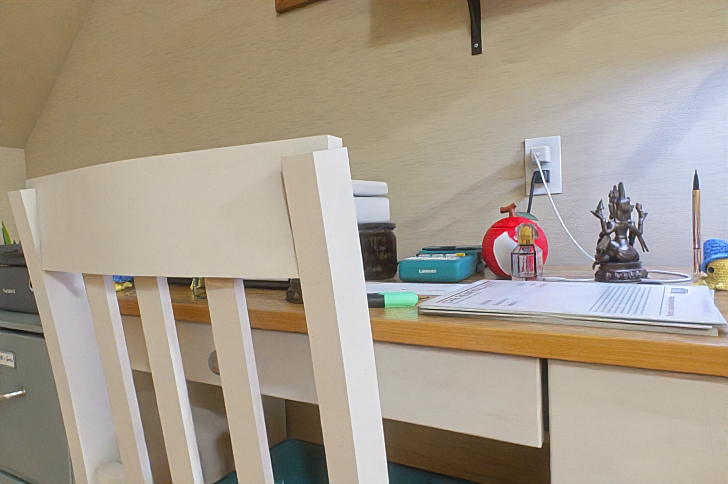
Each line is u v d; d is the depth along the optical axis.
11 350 1.029
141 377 1.011
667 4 0.895
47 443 0.977
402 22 1.162
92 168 0.461
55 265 0.525
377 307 0.618
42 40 1.771
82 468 0.590
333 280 0.349
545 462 1.057
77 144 1.874
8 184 2.025
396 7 1.167
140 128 1.677
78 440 0.583
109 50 1.737
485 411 0.507
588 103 0.971
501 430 0.500
